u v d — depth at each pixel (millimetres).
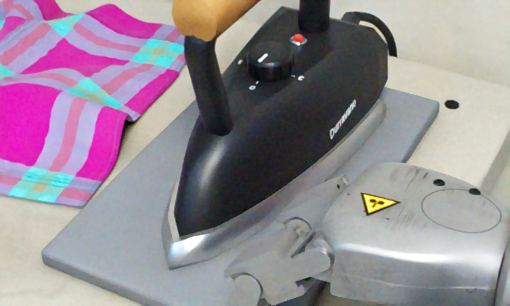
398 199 417
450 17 736
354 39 624
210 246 538
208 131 537
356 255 394
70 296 535
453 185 432
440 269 389
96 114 632
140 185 599
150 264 541
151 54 743
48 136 637
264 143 552
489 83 727
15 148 638
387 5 755
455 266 390
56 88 647
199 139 541
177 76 723
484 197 424
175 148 631
